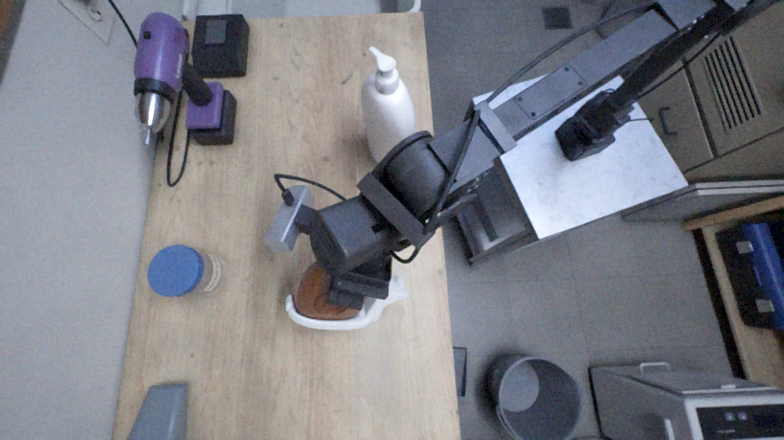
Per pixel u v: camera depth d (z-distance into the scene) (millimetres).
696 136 1093
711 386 994
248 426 540
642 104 1313
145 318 585
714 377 1100
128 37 618
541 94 309
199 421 542
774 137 888
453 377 557
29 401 424
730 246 1355
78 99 511
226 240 621
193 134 633
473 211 1410
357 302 417
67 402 473
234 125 675
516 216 1299
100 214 541
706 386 1005
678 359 1390
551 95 309
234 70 692
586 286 1471
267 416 543
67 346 476
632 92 611
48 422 446
